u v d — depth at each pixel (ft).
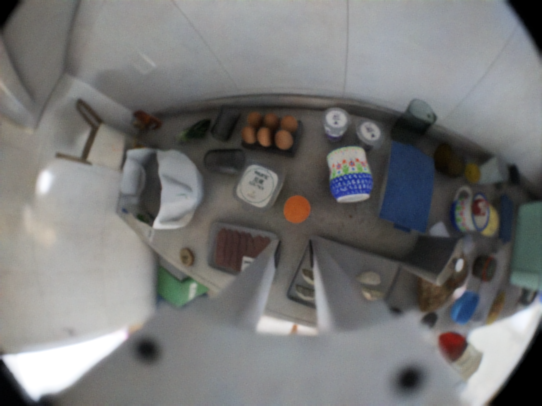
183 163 1.226
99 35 0.437
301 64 0.898
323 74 0.928
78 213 1.472
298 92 1.222
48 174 0.885
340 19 0.454
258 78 1.160
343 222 1.090
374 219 1.012
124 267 2.411
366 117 1.138
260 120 1.302
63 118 0.934
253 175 1.238
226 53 0.909
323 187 1.187
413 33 0.301
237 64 1.023
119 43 0.626
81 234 1.518
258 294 0.218
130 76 1.138
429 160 0.752
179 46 0.819
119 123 1.958
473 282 0.447
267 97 1.330
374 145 0.893
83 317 1.145
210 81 1.284
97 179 1.792
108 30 0.436
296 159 1.298
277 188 1.159
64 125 0.988
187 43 0.796
